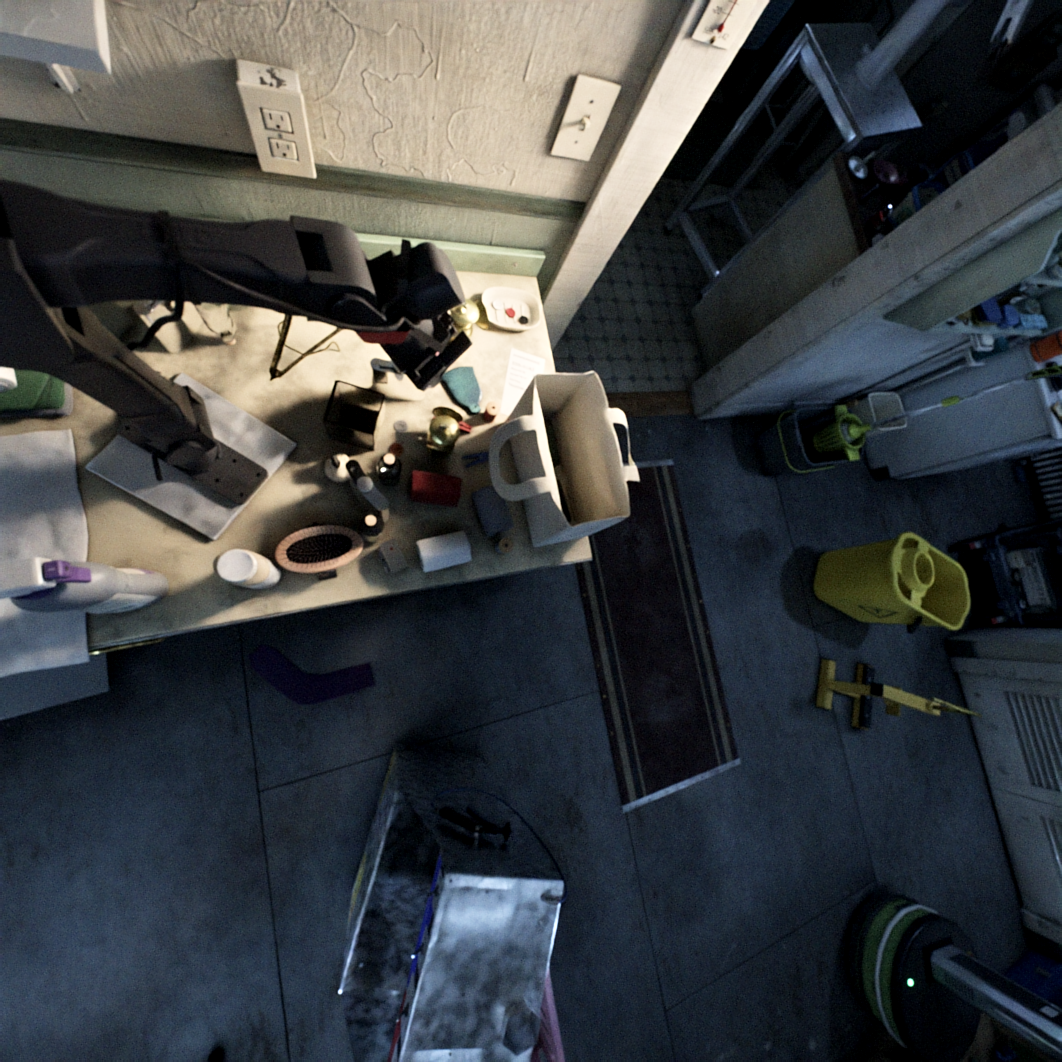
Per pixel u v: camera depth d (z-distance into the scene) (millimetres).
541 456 717
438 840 915
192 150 620
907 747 2362
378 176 707
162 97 559
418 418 848
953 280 1311
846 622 2359
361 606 1584
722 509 2202
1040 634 2356
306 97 588
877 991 1849
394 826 1147
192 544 695
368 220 787
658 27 586
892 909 1997
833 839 2106
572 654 1819
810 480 2440
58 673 1109
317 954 1383
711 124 2632
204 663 1406
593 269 995
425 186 738
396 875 1134
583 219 858
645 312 2240
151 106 566
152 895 1278
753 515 2263
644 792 1823
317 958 1381
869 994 1892
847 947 2035
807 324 1628
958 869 2343
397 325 485
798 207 1731
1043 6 2072
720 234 2515
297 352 747
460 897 802
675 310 2309
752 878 1930
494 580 1760
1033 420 1957
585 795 1744
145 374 488
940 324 1365
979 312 1455
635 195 819
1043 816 2324
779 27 2445
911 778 2336
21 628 613
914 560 1900
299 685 1478
